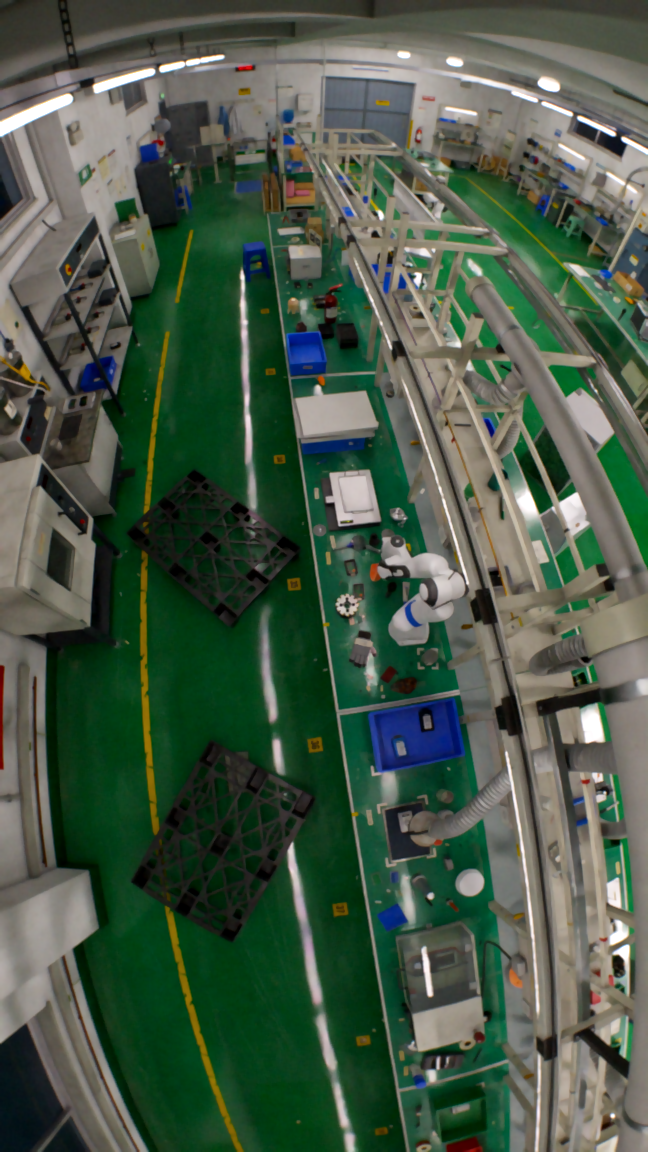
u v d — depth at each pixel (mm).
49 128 1881
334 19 621
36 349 2741
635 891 508
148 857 2290
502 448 2226
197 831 2385
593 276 4130
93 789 2556
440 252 2211
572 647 1325
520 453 3813
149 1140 1211
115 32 490
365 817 1905
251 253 4462
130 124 3905
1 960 1120
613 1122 799
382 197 6374
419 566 1754
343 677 2175
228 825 2535
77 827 2434
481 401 2981
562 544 2582
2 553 1789
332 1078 1729
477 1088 1191
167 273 4954
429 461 2112
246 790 2509
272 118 6639
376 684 2166
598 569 961
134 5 413
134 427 3775
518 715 986
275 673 2954
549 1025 640
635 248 4904
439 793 1911
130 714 2786
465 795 1952
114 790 2568
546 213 6646
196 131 6379
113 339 3906
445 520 2012
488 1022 1415
